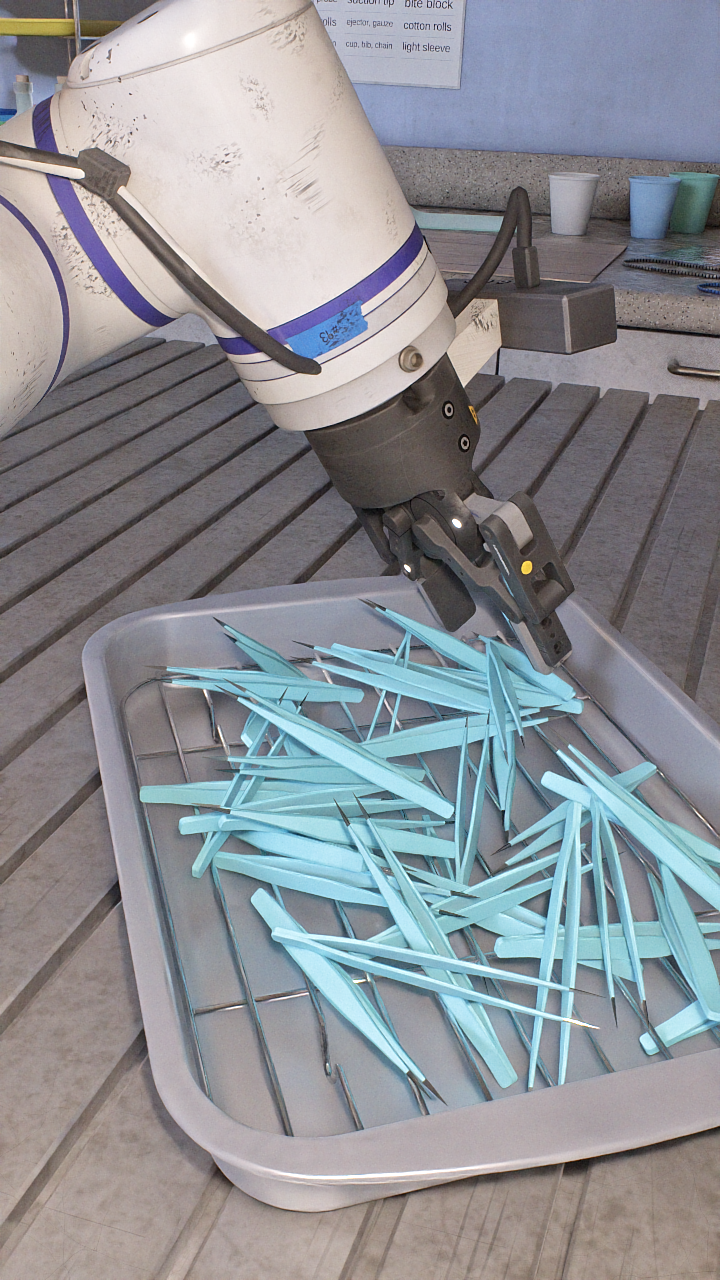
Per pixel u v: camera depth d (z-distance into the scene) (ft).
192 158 1.416
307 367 1.556
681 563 2.728
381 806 1.666
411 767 1.807
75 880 1.657
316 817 1.526
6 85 6.818
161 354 4.415
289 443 3.472
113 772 1.622
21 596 2.521
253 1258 1.146
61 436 3.488
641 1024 1.431
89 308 1.516
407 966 1.514
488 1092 1.259
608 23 5.630
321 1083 1.340
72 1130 1.290
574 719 1.965
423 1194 1.215
